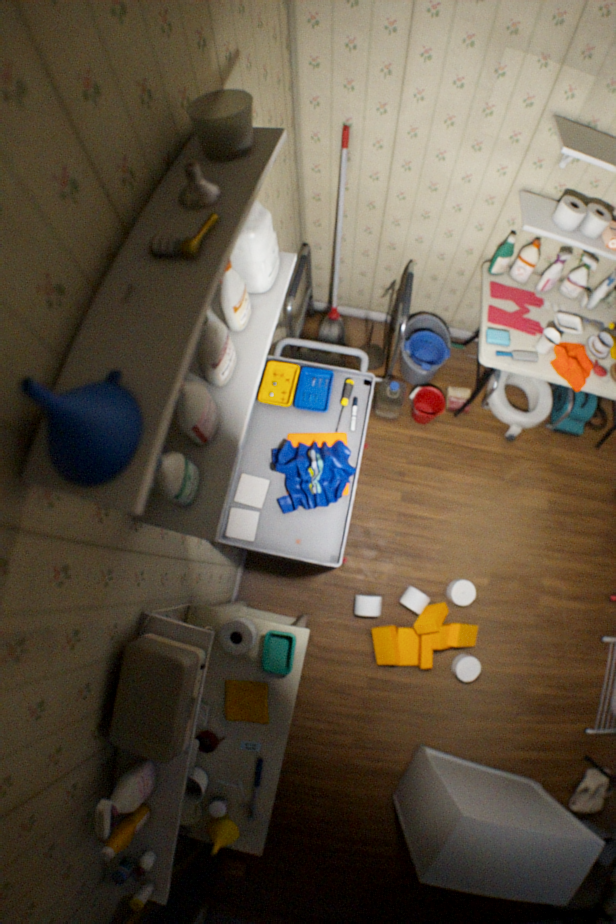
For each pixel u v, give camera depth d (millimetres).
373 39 978
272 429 1557
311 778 1846
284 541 1441
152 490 901
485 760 1857
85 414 446
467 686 1987
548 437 2387
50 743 585
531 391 2406
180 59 557
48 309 489
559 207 1318
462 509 2264
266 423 1564
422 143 1359
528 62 918
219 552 1677
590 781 1697
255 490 1485
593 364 1694
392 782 1835
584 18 701
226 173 661
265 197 1296
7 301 409
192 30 544
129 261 601
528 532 2224
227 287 869
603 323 1776
